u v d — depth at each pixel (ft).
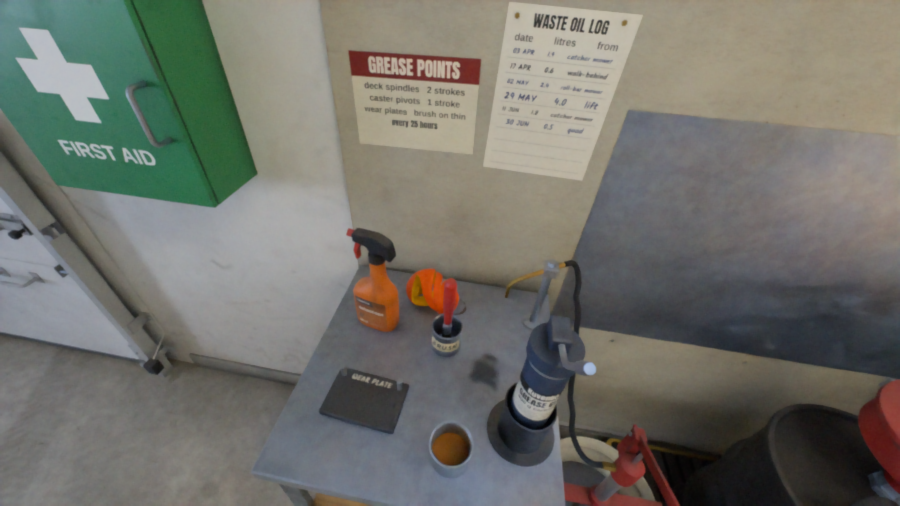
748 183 2.234
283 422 2.161
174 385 5.111
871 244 2.341
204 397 4.994
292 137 2.651
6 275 4.355
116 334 4.858
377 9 1.998
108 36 1.859
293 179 2.894
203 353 5.138
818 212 2.271
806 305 2.732
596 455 3.416
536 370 1.622
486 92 2.173
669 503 1.990
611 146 2.244
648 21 1.819
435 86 2.202
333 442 2.085
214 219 3.350
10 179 3.198
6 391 4.943
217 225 3.395
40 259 4.009
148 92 2.025
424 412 2.245
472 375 2.456
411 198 2.760
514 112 2.216
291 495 2.365
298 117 2.541
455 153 2.460
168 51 1.993
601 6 1.814
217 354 5.080
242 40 2.273
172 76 2.039
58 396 4.920
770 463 2.477
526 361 1.715
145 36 1.856
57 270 3.971
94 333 4.960
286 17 2.142
